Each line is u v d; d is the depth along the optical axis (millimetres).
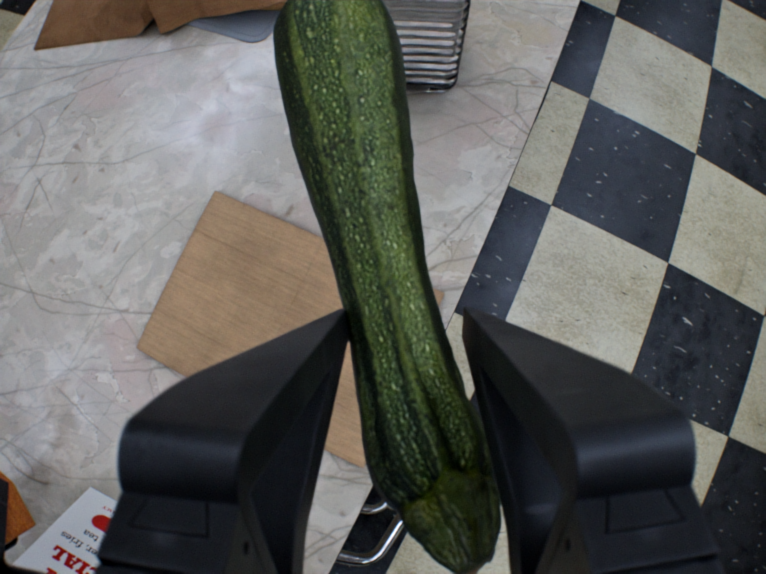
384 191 141
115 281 376
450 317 361
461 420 128
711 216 1139
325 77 140
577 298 1117
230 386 90
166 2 392
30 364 367
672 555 58
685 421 69
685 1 1266
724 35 1241
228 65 407
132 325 369
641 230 1140
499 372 108
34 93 416
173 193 387
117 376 362
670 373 1075
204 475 70
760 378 1058
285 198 383
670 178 1161
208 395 86
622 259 1129
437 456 121
